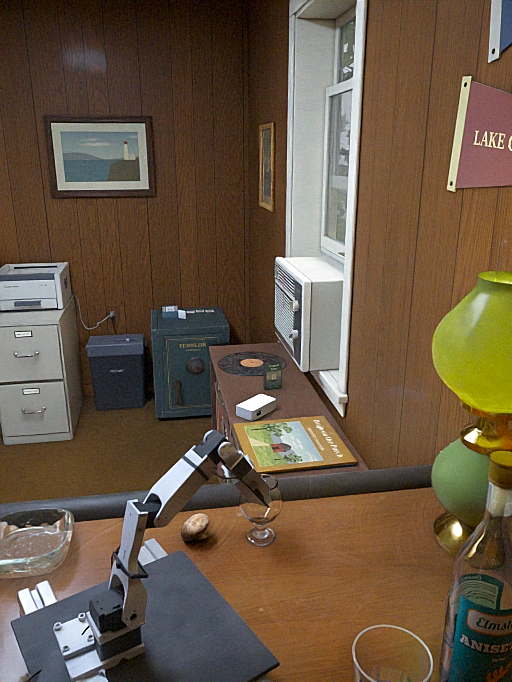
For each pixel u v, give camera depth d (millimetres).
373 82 1531
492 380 726
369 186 1601
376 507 978
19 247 3535
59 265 3496
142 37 3287
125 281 3705
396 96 1393
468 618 589
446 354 768
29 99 3292
